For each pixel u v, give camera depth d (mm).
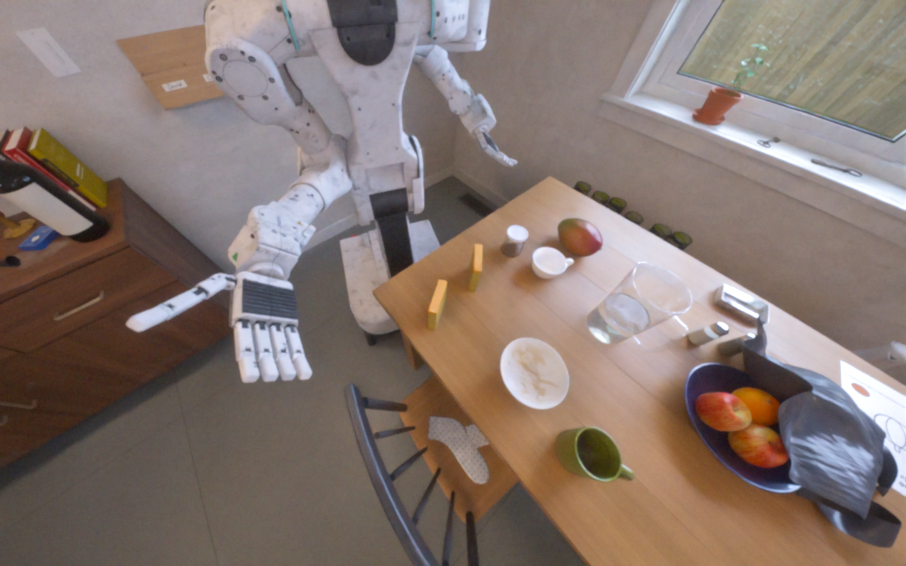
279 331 332
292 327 352
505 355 572
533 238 860
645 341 648
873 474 408
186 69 859
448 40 491
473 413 552
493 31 1382
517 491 1026
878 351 741
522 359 605
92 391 975
